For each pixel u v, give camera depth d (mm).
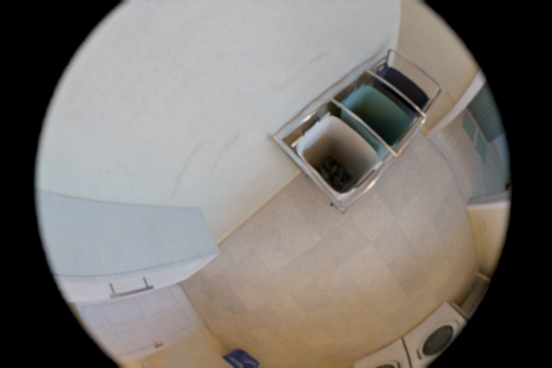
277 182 1182
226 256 1497
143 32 80
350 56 446
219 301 1465
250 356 1151
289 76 419
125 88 150
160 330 851
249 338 1237
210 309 1506
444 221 707
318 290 1104
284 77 413
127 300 811
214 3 111
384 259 936
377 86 539
